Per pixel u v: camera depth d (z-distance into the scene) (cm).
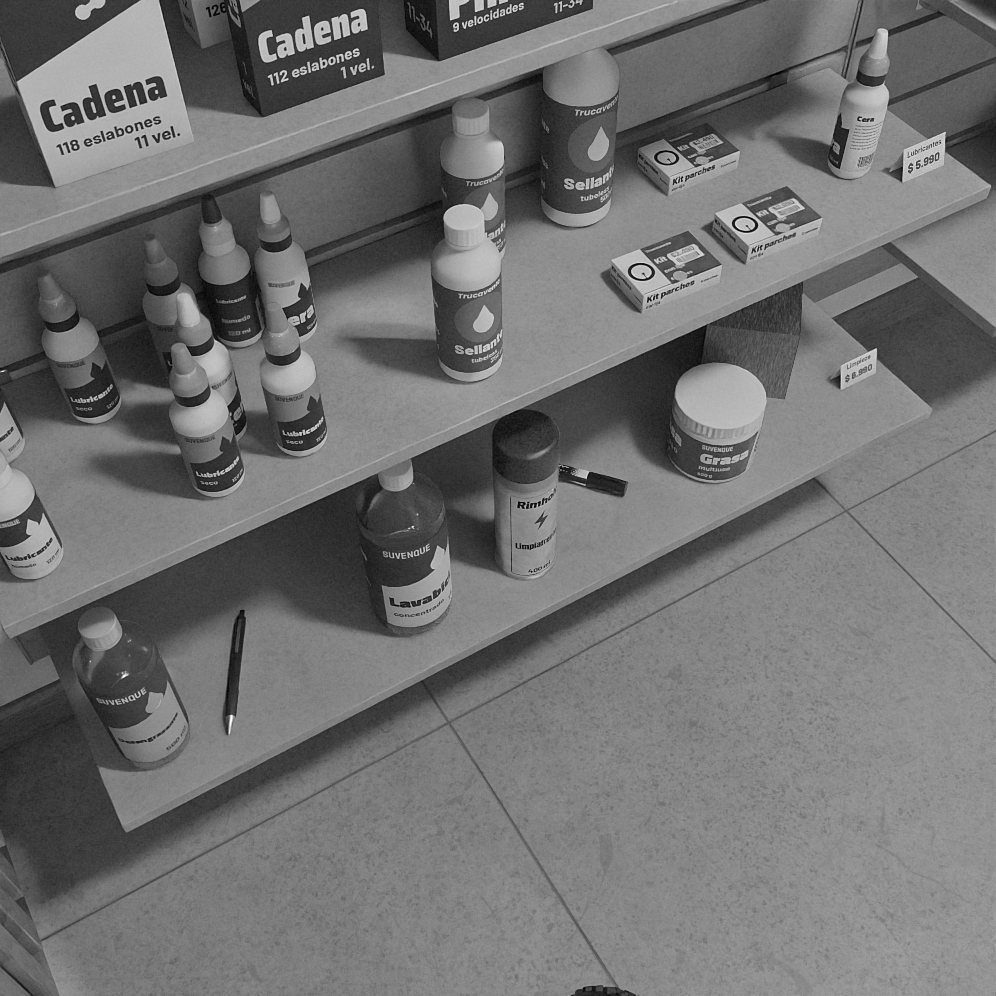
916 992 123.4
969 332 182.6
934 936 126.9
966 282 141.1
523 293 111.5
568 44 83.7
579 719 143.2
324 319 109.7
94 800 137.7
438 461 138.4
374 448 100.1
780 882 130.7
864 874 131.1
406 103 79.9
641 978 124.7
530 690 145.7
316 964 126.0
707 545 158.7
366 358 106.6
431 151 112.7
